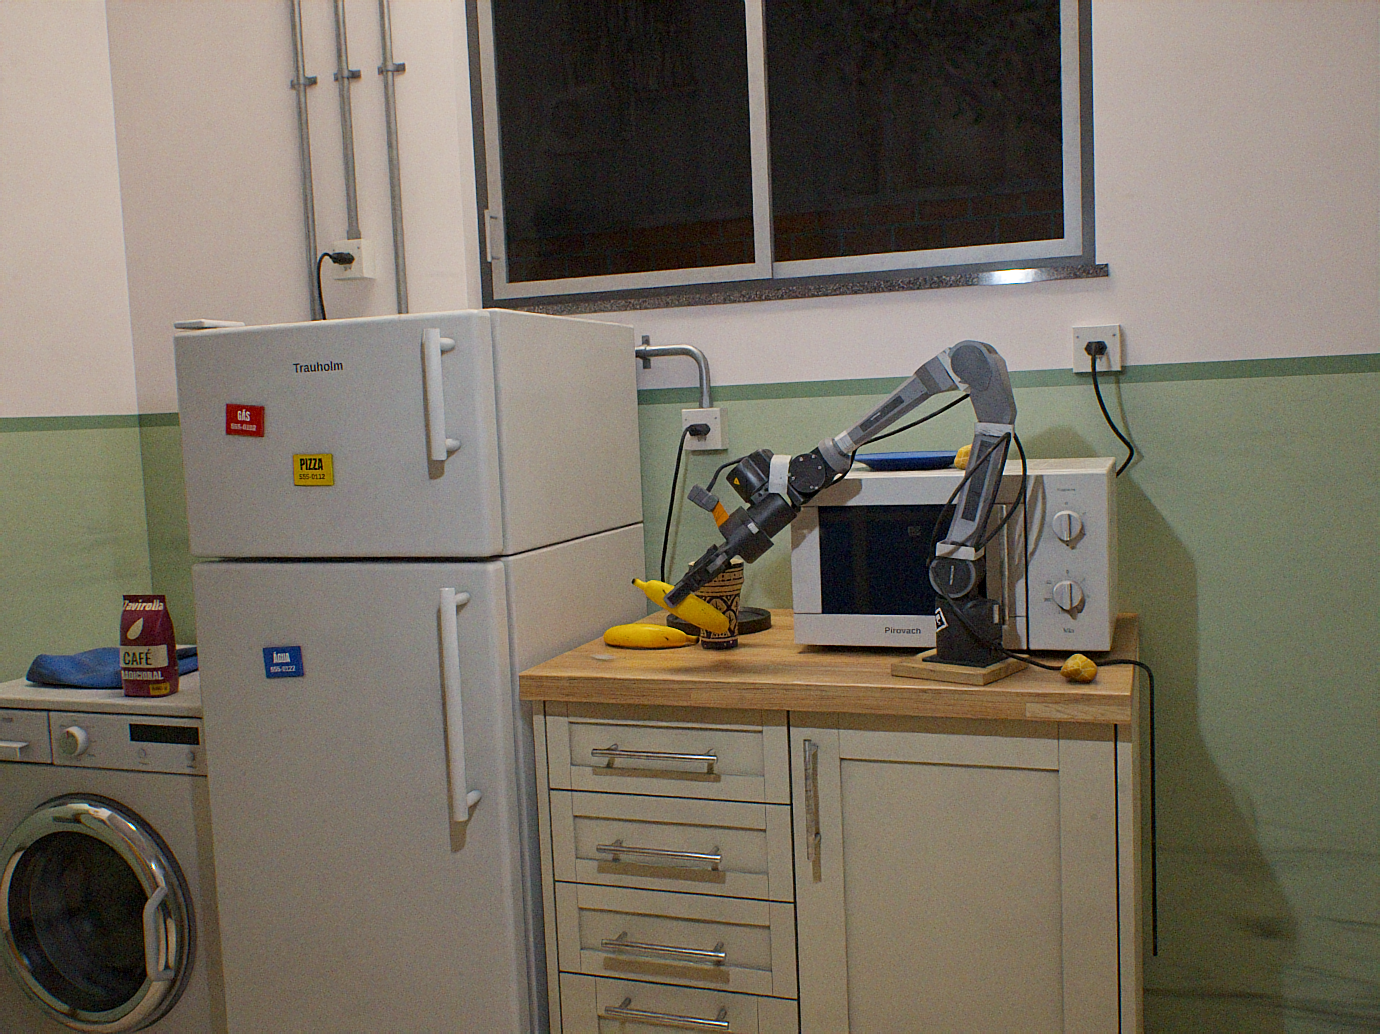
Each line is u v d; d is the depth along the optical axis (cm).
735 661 191.7
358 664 197.1
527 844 197.8
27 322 259.1
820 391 233.9
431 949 197.6
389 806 197.7
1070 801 168.4
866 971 181.1
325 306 267.7
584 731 192.5
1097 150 214.1
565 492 211.6
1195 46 207.6
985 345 170.7
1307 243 204.8
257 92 268.3
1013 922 173.3
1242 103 206.0
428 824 195.6
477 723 190.9
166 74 275.6
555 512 208.0
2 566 252.9
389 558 201.0
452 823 194.1
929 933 177.4
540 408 203.4
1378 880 210.3
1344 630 208.4
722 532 184.0
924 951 177.9
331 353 193.3
